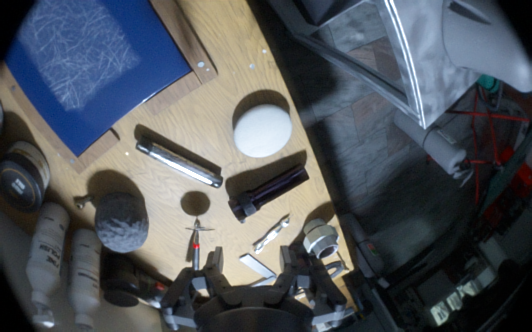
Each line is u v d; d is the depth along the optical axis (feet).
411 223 10.287
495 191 4.384
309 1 2.794
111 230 1.031
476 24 0.924
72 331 1.010
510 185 10.347
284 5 3.049
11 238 0.911
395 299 22.439
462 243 21.276
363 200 7.480
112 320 1.454
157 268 1.664
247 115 1.087
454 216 13.084
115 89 0.850
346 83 4.745
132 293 1.368
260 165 1.366
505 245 13.306
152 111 0.975
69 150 0.919
